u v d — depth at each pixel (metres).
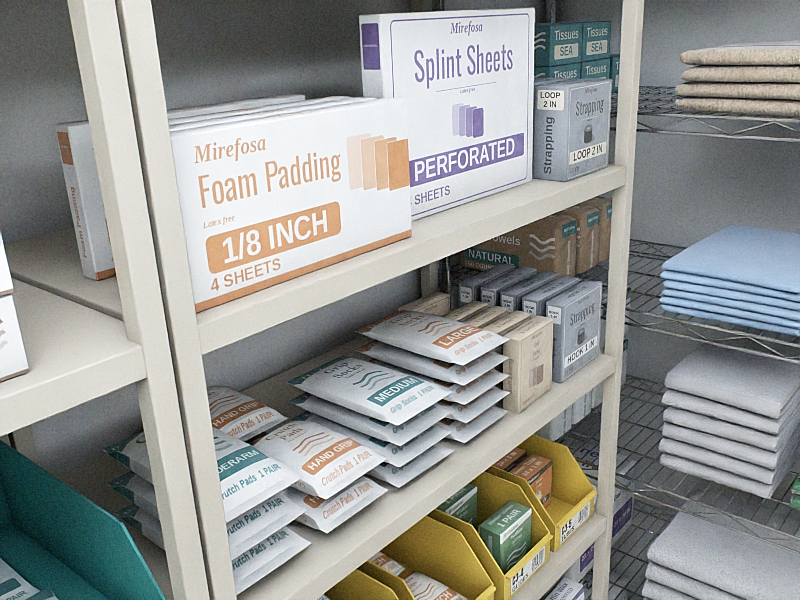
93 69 0.569
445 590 1.272
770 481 1.409
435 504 1.034
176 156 0.662
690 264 1.355
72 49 1.023
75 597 0.854
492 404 1.145
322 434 0.995
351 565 0.921
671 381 1.486
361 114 0.822
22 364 0.597
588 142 1.210
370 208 0.861
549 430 1.644
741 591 1.487
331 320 1.501
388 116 0.854
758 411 1.384
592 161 1.232
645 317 1.918
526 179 1.183
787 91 1.155
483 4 1.667
